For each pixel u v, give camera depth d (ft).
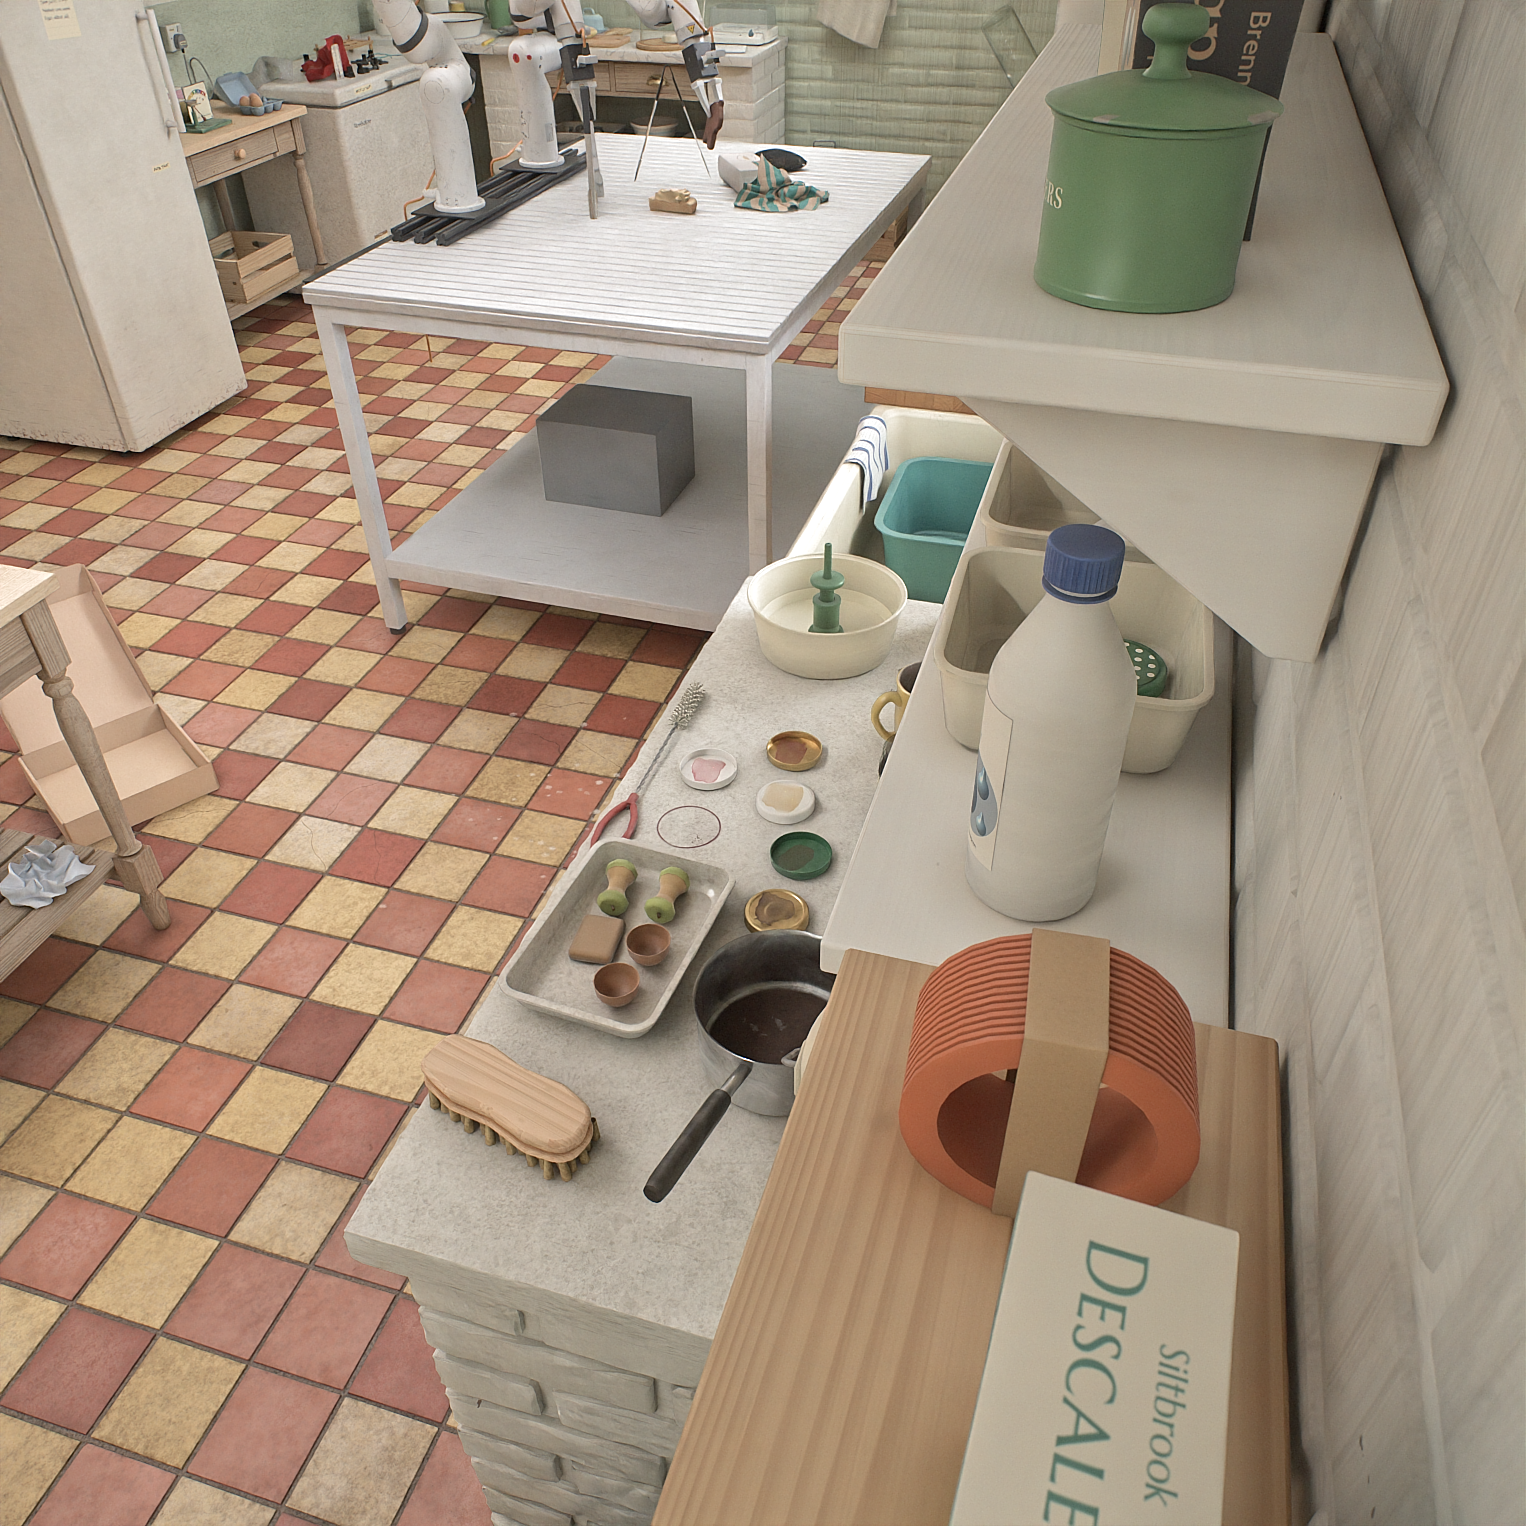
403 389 15.307
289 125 15.839
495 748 9.613
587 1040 3.665
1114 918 2.086
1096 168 1.370
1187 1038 1.241
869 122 19.273
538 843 8.749
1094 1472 0.730
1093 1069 1.157
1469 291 1.348
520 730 9.792
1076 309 1.450
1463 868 1.009
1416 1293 0.962
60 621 9.485
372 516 10.170
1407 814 1.192
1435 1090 0.975
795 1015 3.710
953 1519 0.711
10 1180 6.654
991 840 2.011
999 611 2.739
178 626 11.025
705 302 8.743
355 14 19.103
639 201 10.855
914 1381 1.193
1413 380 1.279
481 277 9.222
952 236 1.684
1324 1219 1.223
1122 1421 0.752
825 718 4.919
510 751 9.580
